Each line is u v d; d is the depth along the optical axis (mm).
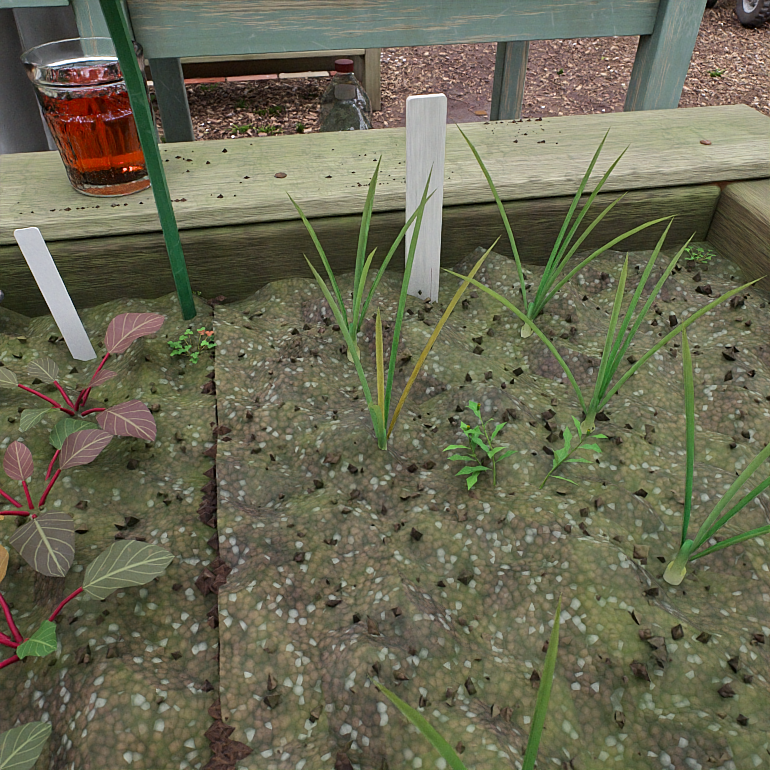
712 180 609
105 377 439
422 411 470
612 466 423
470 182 563
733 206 606
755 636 329
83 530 375
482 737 287
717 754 281
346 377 494
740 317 533
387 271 591
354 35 739
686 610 347
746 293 563
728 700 301
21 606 356
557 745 303
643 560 344
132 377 478
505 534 378
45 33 773
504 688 316
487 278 577
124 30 381
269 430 443
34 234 446
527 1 752
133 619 336
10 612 327
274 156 602
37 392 443
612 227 613
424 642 326
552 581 349
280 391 461
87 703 296
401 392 480
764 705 297
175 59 1157
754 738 283
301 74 2883
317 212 549
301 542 372
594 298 593
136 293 558
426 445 440
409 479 410
